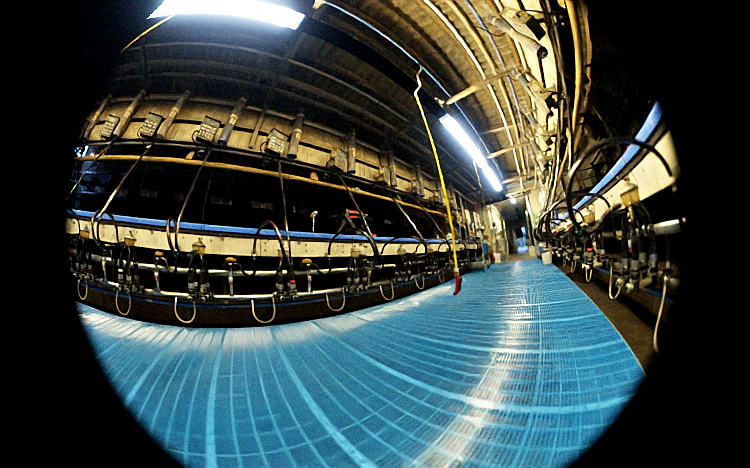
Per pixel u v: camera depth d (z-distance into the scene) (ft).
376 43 4.607
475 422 0.785
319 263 6.437
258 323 4.393
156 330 1.309
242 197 7.391
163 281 2.428
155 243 2.106
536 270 7.727
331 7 2.752
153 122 1.497
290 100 7.118
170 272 2.310
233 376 1.407
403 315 5.130
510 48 3.350
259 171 4.954
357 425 1.036
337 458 0.547
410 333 3.659
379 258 8.507
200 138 2.898
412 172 10.821
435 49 4.925
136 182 2.803
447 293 7.432
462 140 7.353
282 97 6.326
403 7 2.868
